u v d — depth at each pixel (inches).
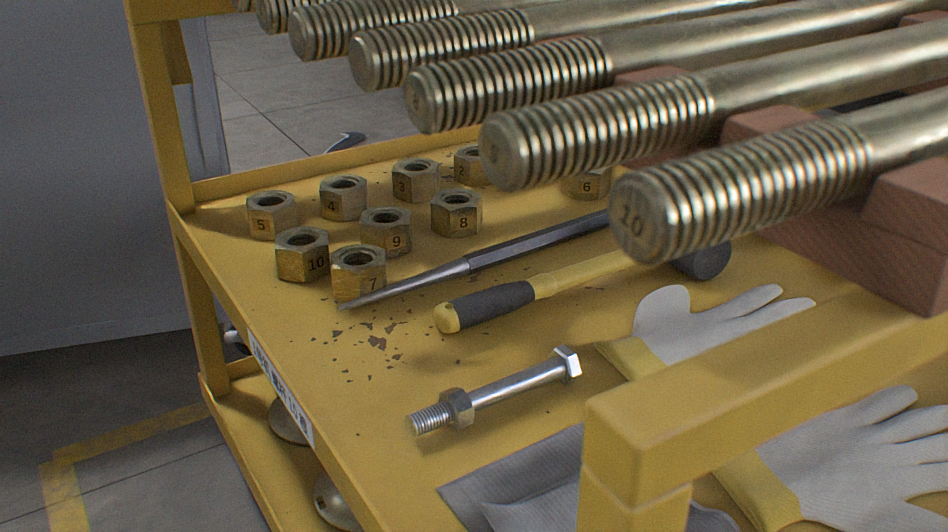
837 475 24.19
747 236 37.77
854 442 25.22
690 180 11.96
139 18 35.43
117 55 48.18
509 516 22.30
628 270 35.19
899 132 13.83
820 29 21.30
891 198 13.03
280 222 37.51
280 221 37.49
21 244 51.95
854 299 13.68
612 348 29.55
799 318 13.20
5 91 47.52
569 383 28.38
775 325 13.03
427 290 33.92
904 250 13.07
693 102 15.63
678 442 11.06
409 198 40.95
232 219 39.77
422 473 24.79
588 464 11.86
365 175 44.22
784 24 20.67
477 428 26.52
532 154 13.95
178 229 38.15
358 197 39.13
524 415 27.06
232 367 46.63
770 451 24.99
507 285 32.05
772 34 20.50
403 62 19.14
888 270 13.41
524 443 25.89
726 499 23.77
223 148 61.33
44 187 50.66
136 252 54.18
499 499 23.73
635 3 22.24
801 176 12.69
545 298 33.30
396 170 40.83
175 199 39.60
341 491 24.36
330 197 38.91
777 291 33.16
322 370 29.27
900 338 13.16
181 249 40.83
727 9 23.79
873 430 25.65
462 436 26.20
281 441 42.46
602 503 11.81
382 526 21.63
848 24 21.80
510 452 25.54
